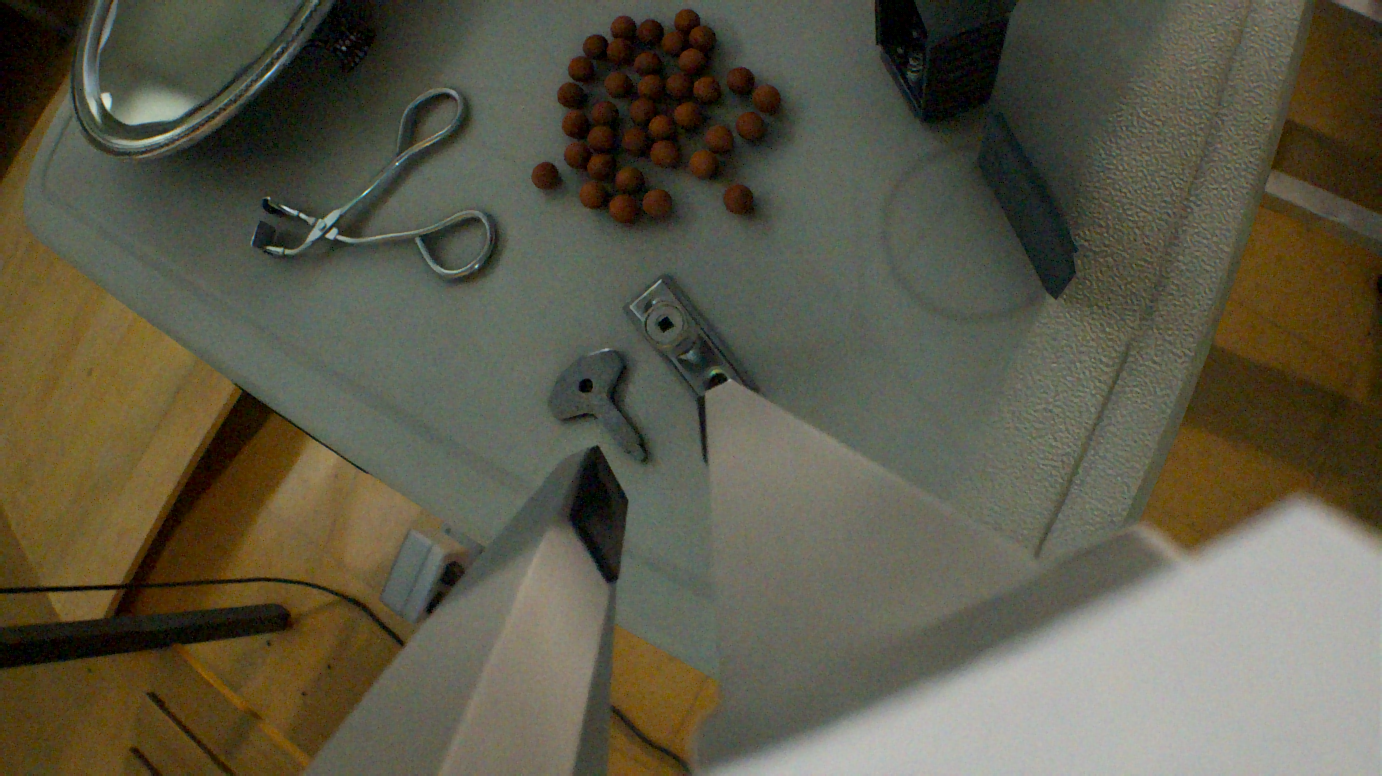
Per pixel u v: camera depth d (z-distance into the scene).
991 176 0.243
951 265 0.250
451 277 0.277
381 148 0.294
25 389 1.129
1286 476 0.887
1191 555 0.901
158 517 1.038
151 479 1.042
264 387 0.293
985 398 0.245
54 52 1.399
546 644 0.090
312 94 0.305
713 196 0.266
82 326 1.108
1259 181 0.235
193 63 0.283
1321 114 0.913
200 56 0.283
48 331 1.128
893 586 0.056
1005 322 0.246
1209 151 0.240
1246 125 0.237
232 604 1.129
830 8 0.266
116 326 1.089
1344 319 0.888
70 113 0.343
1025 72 0.252
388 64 0.298
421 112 0.292
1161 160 0.241
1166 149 0.241
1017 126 0.251
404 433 0.278
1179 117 0.241
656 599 0.257
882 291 0.253
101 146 0.283
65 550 1.071
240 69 0.277
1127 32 0.247
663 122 0.262
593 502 0.128
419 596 0.951
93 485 1.068
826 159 0.261
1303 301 0.901
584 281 0.271
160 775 0.874
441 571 0.962
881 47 0.254
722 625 0.062
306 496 1.119
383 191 0.291
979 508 0.242
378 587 1.083
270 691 1.103
